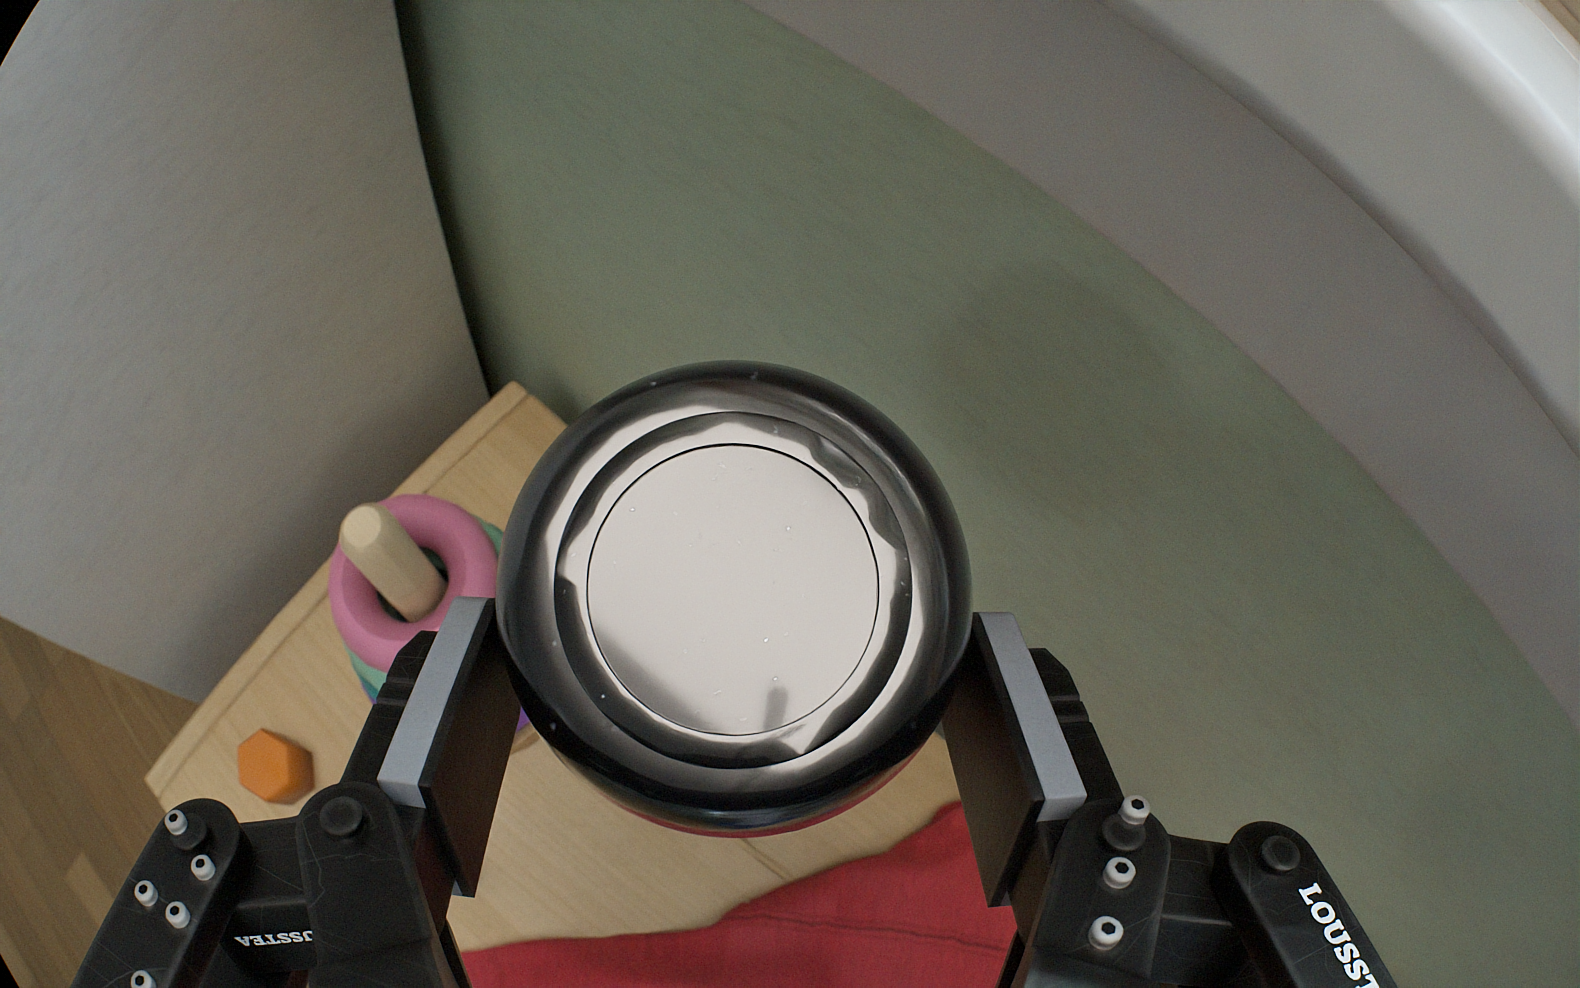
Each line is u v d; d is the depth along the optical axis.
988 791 0.099
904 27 0.145
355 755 0.083
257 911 0.062
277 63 0.215
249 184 0.243
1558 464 0.110
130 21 0.146
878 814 0.412
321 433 0.390
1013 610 0.325
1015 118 0.147
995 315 0.215
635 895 0.372
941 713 0.098
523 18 0.237
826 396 0.099
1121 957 0.065
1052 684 0.107
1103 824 0.078
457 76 0.291
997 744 0.097
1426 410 0.127
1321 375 0.141
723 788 0.089
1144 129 0.130
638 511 0.093
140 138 0.181
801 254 0.248
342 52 0.238
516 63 0.260
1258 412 0.178
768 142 0.219
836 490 0.096
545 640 0.090
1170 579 0.245
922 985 0.363
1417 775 0.220
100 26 0.137
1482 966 0.265
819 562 0.094
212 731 0.347
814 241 0.240
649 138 0.250
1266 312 0.141
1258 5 0.059
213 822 0.064
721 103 0.217
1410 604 0.180
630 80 0.232
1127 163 0.138
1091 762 0.094
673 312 0.326
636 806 0.090
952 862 0.376
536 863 0.367
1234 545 0.215
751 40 0.192
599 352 0.404
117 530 0.275
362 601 0.284
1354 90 0.058
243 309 0.283
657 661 0.090
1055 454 0.241
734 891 0.382
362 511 0.242
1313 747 0.253
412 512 0.299
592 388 0.446
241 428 0.326
